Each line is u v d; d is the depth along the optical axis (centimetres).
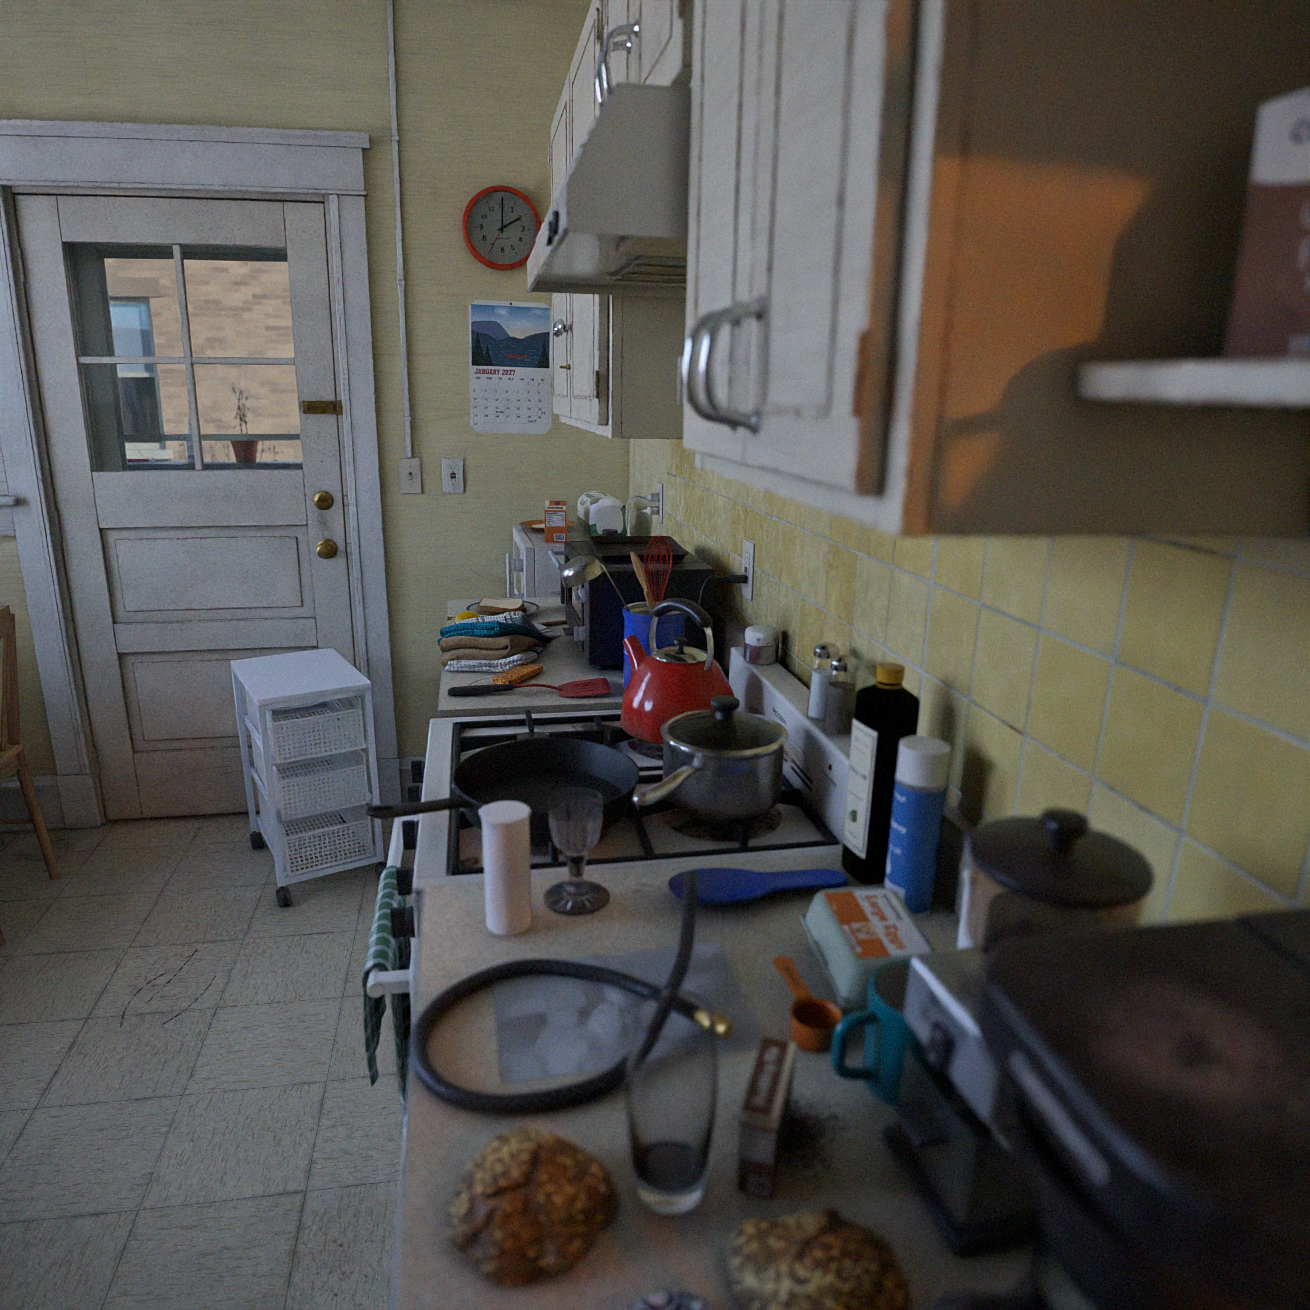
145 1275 153.2
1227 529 57.2
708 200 83.0
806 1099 75.6
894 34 47.5
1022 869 57.6
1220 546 66.5
